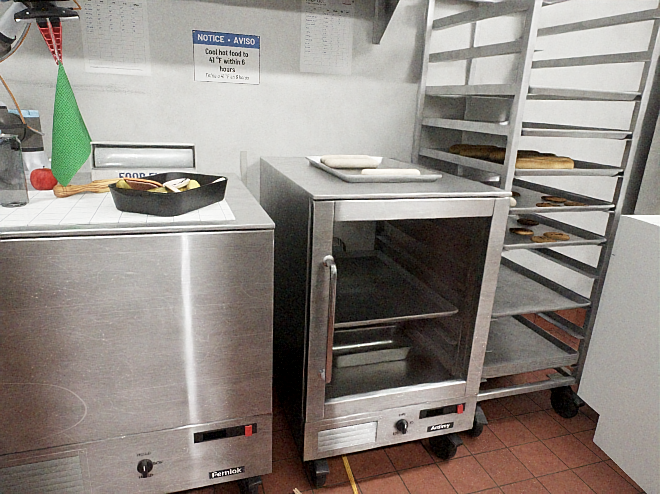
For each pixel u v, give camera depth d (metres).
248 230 1.133
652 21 2.299
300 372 1.403
